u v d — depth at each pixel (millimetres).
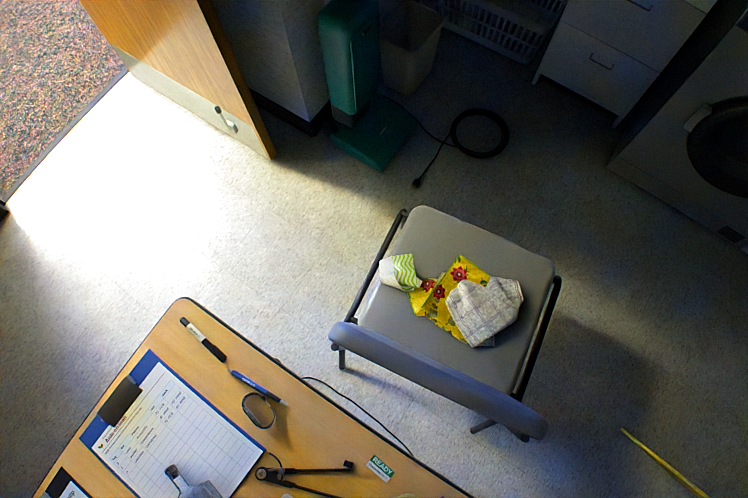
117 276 1659
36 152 1851
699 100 1308
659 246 1736
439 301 1167
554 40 1706
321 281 1666
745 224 1593
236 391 810
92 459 758
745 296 1667
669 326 1623
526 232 1747
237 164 1834
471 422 1502
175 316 856
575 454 1467
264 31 1393
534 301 1190
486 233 1259
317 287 1658
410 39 1955
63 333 1577
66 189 1787
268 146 1747
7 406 1473
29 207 1756
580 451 1470
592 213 1781
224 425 786
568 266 1701
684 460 1454
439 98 1963
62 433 1452
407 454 780
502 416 749
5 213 1736
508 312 1135
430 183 1816
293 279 1667
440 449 1471
